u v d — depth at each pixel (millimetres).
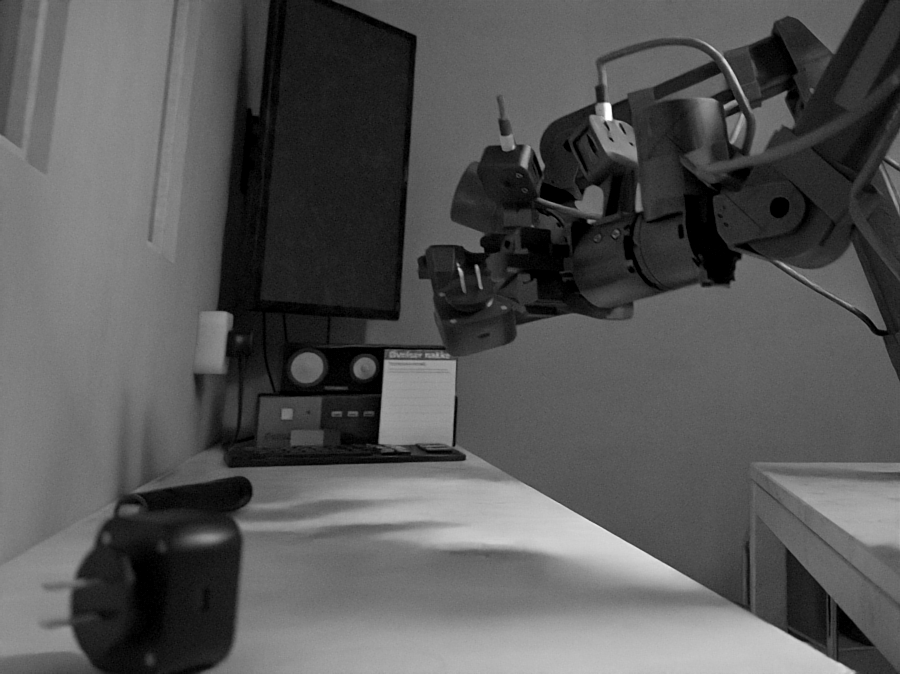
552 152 967
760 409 2185
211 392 1641
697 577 2078
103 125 810
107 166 833
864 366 2282
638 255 667
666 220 656
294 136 1686
